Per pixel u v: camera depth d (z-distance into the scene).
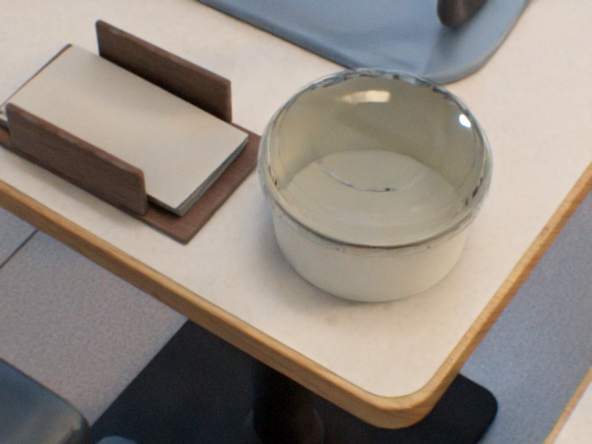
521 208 0.965
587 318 1.818
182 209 0.943
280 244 0.929
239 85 1.038
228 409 1.706
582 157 0.996
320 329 0.898
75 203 0.964
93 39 1.069
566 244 1.897
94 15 1.087
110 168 0.928
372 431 1.688
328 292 0.916
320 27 1.062
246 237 0.946
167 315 1.815
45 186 0.973
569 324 1.811
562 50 1.067
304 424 1.619
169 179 0.952
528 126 1.015
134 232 0.948
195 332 1.779
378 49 1.047
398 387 0.870
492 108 1.026
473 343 0.904
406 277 0.892
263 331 0.897
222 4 1.082
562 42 1.073
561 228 0.979
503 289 0.921
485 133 1.010
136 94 1.004
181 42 1.068
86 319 1.809
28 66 1.050
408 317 0.905
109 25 1.007
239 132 0.981
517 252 0.940
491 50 1.051
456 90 1.038
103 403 1.728
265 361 0.908
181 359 1.753
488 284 0.923
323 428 1.681
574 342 1.793
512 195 0.972
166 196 0.943
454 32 1.061
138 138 0.976
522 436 1.703
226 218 0.956
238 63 1.053
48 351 1.776
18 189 0.972
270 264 0.932
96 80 1.012
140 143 0.973
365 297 0.908
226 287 0.919
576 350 1.785
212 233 0.948
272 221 0.955
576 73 1.051
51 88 1.007
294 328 0.899
